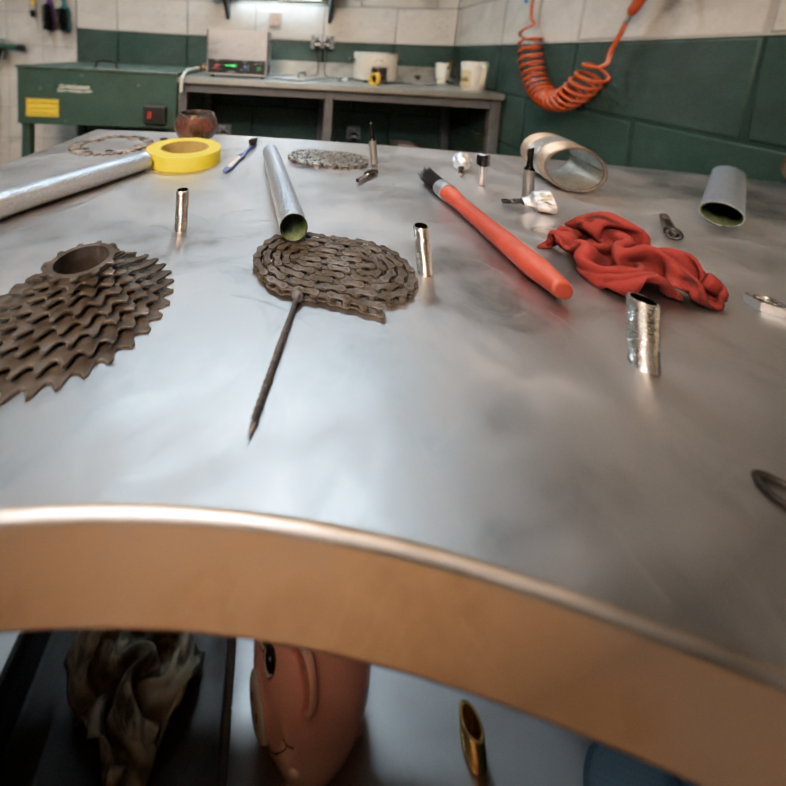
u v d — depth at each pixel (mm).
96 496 193
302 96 1798
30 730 621
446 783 603
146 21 2390
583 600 179
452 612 181
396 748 615
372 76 1934
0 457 210
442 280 351
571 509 204
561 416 245
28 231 409
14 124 2489
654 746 180
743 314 369
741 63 937
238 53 1898
